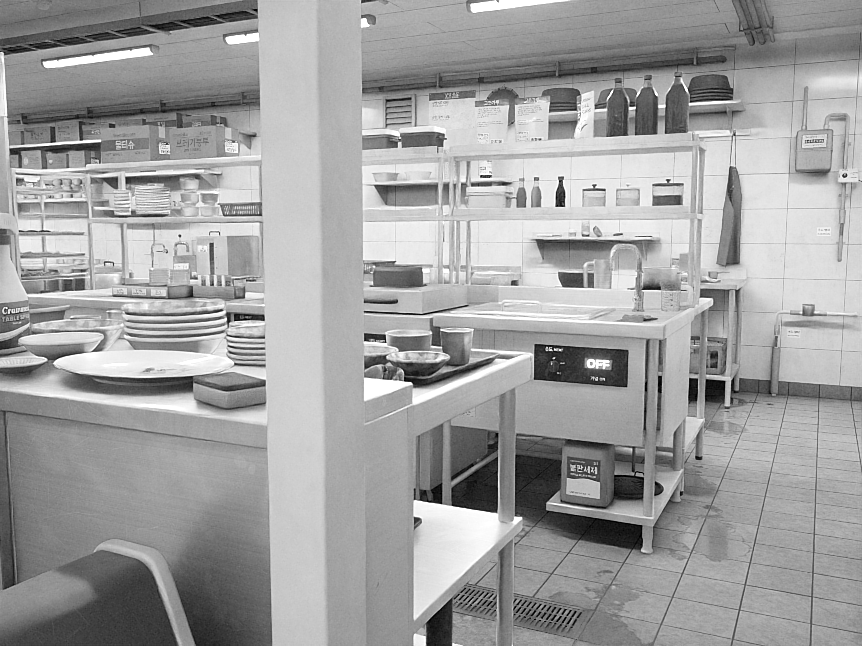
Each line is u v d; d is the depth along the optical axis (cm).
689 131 601.4
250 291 453.9
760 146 582.7
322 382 87.3
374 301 338.5
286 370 89.2
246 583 104.9
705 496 362.7
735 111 587.7
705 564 287.9
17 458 122.7
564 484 310.2
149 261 856.3
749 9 485.2
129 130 450.4
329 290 87.3
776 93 574.6
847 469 404.6
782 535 315.8
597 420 300.5
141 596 94.6
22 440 121.8
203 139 427.7
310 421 88.4
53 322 181.0
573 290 371.0
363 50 623.3
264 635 104.5
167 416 104.6
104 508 115.3
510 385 165.1
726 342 566.6
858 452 436.7
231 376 111.0
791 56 567.9
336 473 90.5
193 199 444.7
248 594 105.0
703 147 354.9
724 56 583.0
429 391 142.6
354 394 93.2
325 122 85.0
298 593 91.6
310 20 83.2
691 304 348.5
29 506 122.6
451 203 398.8
